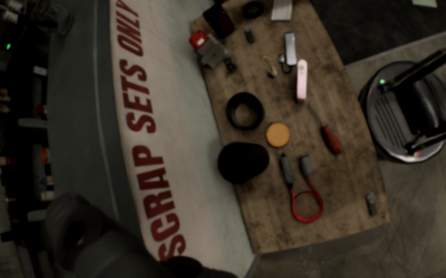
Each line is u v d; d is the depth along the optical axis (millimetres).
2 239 1035
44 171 1796
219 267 356
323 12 1164
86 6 252
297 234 479
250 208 533
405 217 905
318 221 462
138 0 392
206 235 359
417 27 906
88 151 213
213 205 423
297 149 496
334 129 464
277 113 521
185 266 68
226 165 402
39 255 1149
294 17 514
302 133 494
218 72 594
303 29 503
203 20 628
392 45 984
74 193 55
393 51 981
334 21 1135
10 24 1029
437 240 790
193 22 643
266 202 517
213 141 533
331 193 456
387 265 911
